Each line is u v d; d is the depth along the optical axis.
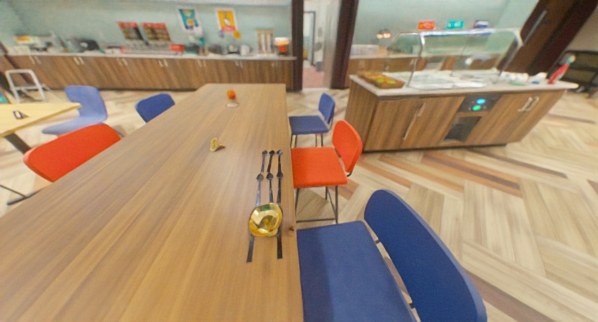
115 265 0.410
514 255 1.313
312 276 0.619
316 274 0.624
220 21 4.577
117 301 0.356
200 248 0.439
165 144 0.847
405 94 1.899
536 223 1.531
